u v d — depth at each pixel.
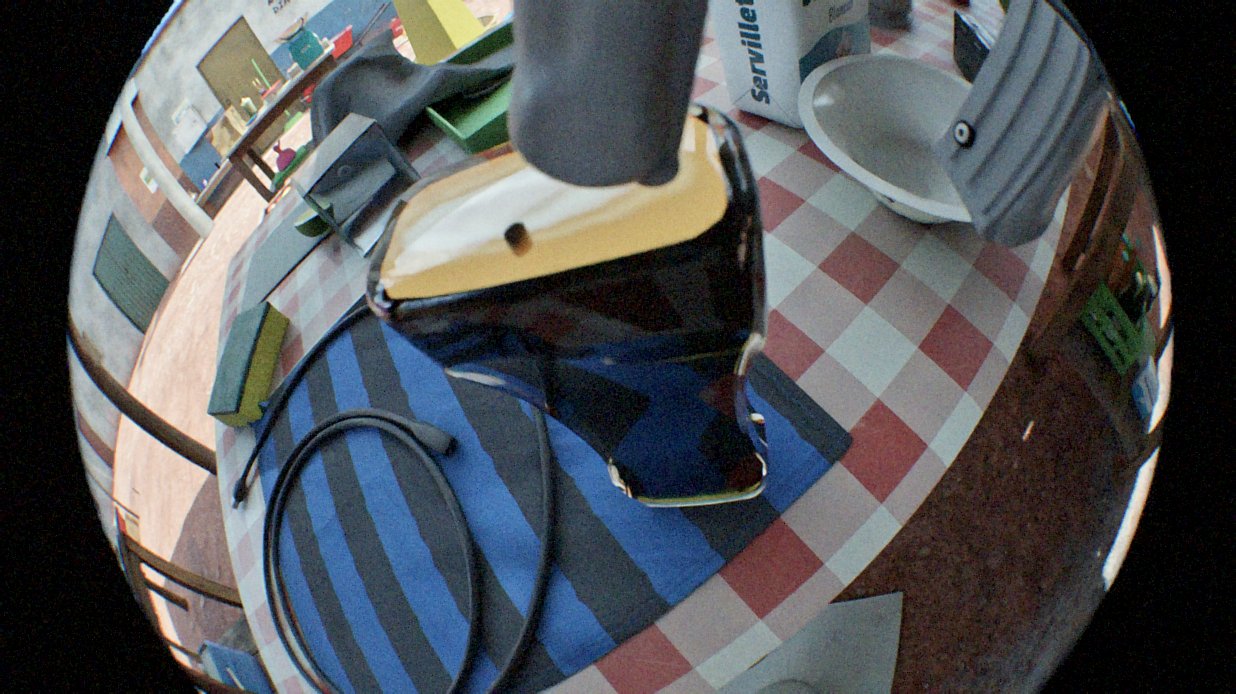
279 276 0.360
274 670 0.155
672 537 0.157
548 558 0.161
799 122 0.231
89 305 2.182
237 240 2.719
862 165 0.200
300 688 0.147
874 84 0.191
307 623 0.172
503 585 0.163
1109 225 0.331
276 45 3.276
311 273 0.337
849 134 0.193
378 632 0.162
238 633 0.765
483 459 0.196
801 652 0.628
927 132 0.191
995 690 0.355
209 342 2.046
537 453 0.190
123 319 3.209
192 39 2.032
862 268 0.187
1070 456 0.568
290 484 0.223
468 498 0.188
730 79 0.241
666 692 0.126
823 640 0.626
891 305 0.174
